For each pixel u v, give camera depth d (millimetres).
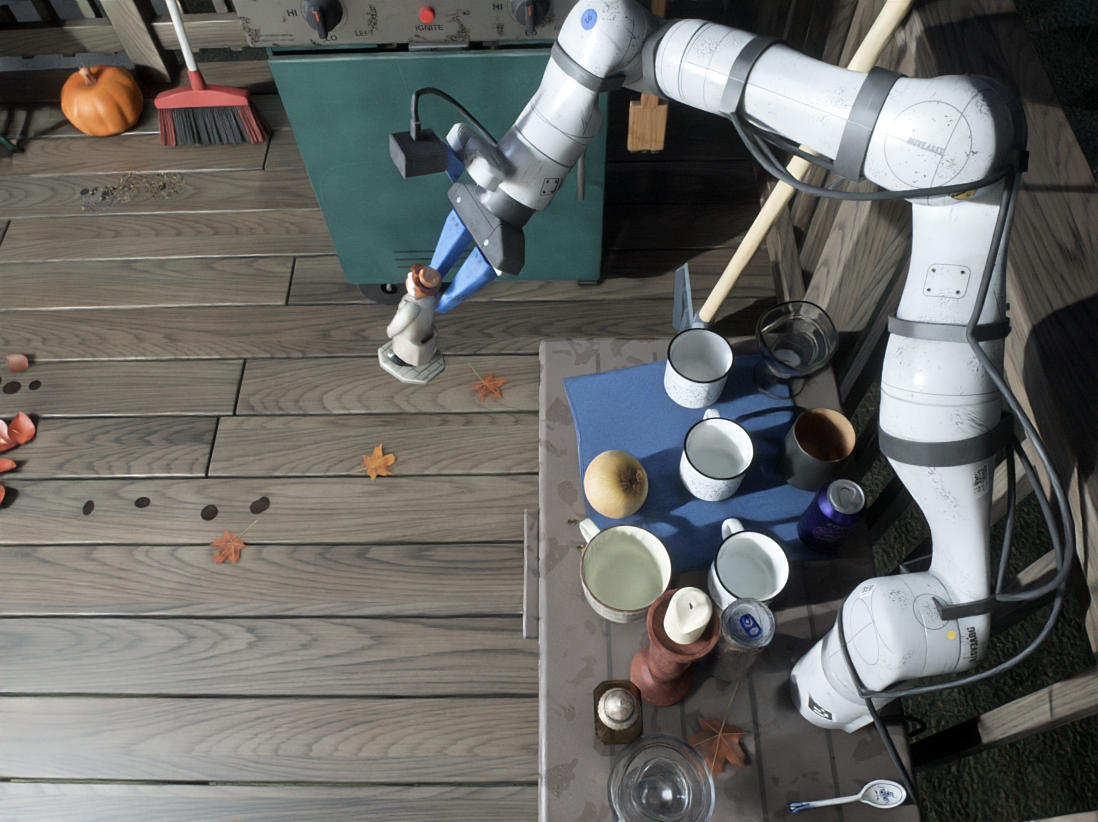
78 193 2183
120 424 1831
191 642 1590
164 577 1655
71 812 1444
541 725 994
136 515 1723
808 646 1029
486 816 1430
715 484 1075
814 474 1081
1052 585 605
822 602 1056
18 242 2104
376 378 1875
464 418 1819
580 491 1139
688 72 697
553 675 1019
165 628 1604
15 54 2329
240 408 1845
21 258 2077
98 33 2276
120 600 1633
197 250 2074
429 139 762
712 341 1178
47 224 2131
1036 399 751
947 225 655
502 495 1727
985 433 650
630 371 1230
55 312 1989
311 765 1477
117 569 1665
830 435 1134
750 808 940
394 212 1675
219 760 1483
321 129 1489
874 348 1376
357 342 1925
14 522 1721
